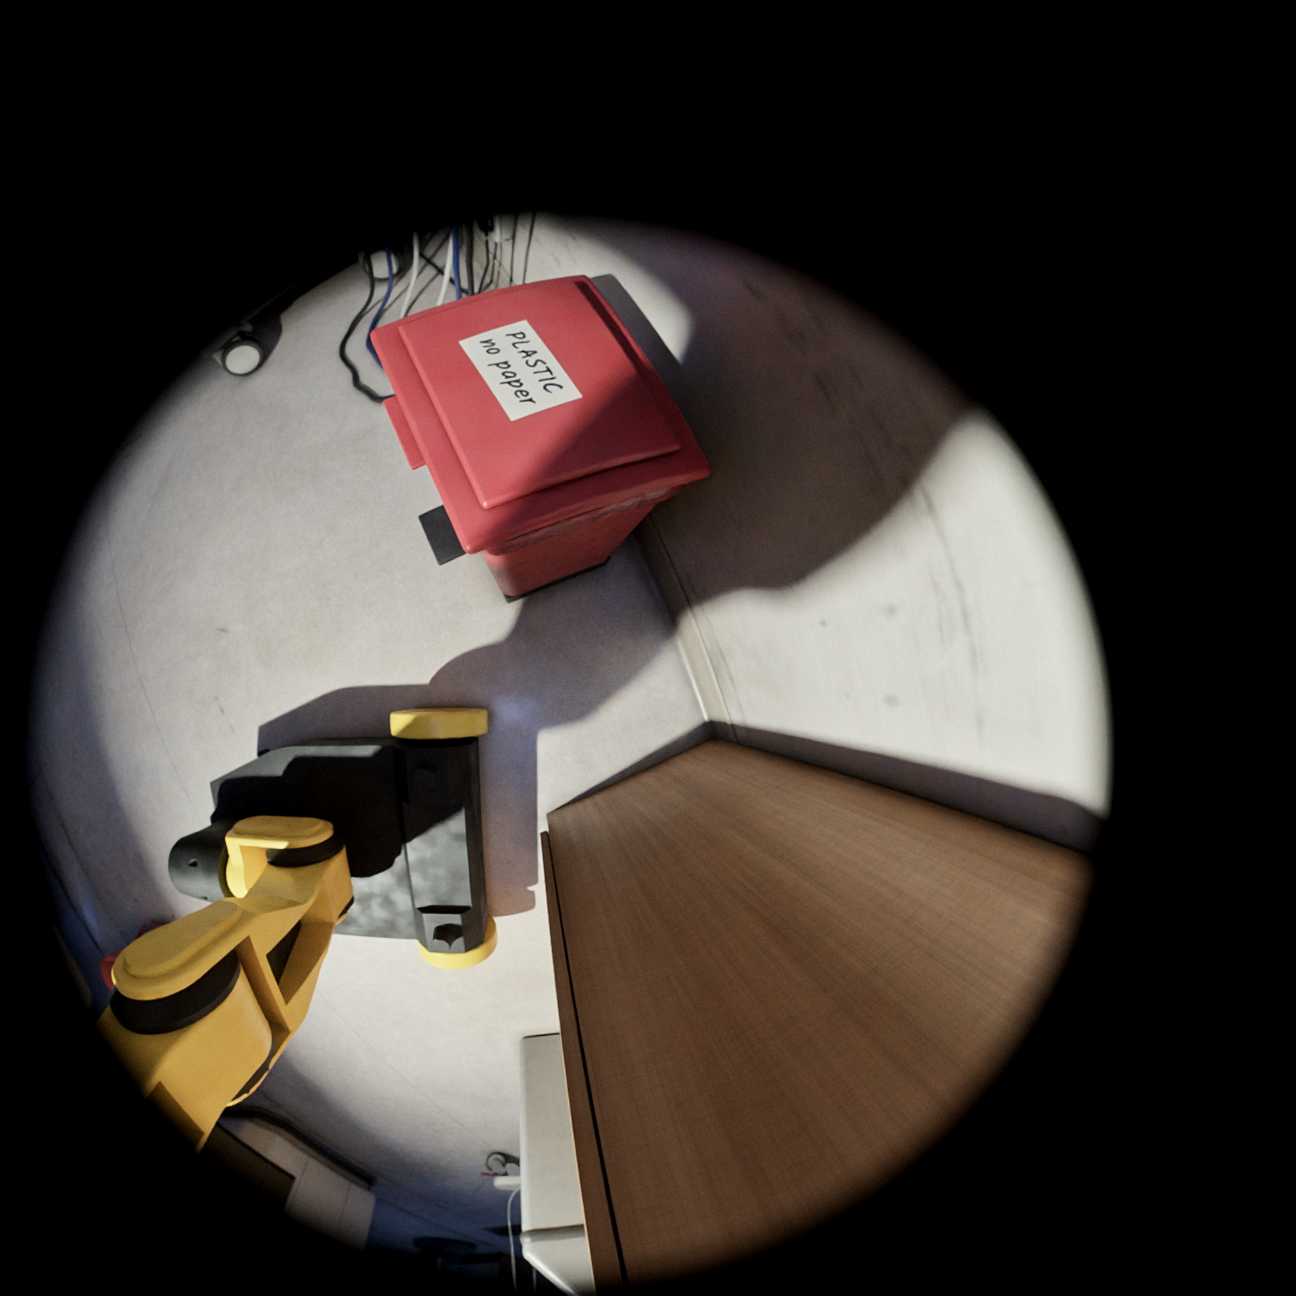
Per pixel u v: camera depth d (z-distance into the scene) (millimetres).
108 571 607
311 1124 1055
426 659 791
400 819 669
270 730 773
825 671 439
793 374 238
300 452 651
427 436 318
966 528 181
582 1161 170
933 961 182
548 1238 411
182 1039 171
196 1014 194
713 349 296
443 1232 1423
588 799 858
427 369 287
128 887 783
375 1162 1144
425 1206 1291
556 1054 935
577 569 712
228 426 593
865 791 410
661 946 347
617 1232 120
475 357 290
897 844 304
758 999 241
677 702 871
